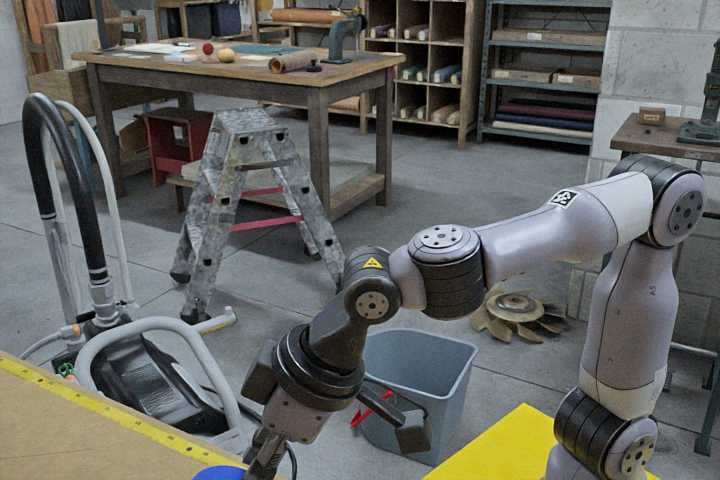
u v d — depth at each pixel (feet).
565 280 9.484
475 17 15.284
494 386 7.175
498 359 7.650
